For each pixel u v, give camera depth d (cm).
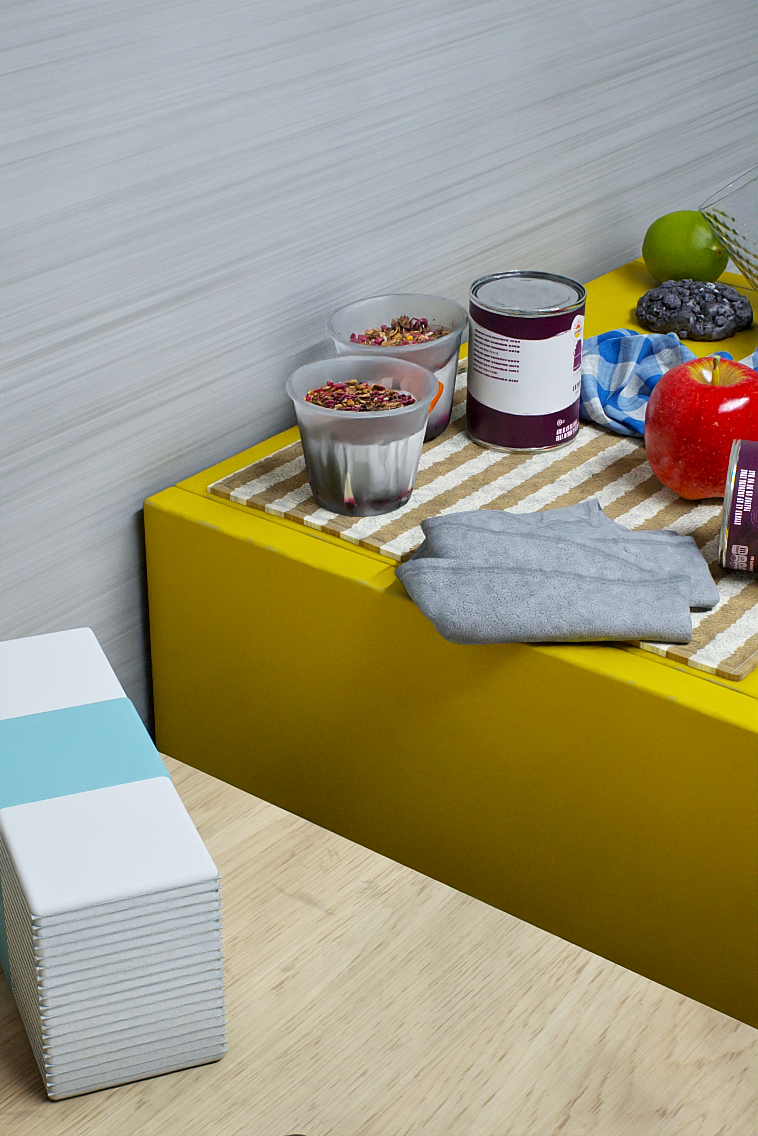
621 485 125.7
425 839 119.8
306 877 107.0
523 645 109.3
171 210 120.2
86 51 111.0
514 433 128.8
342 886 106.3
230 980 99.5
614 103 156.9
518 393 127.5
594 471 127.5
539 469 127.7
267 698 124.0
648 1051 95.1
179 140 119.0
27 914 87.8
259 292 129.1
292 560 118.1
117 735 98.6
